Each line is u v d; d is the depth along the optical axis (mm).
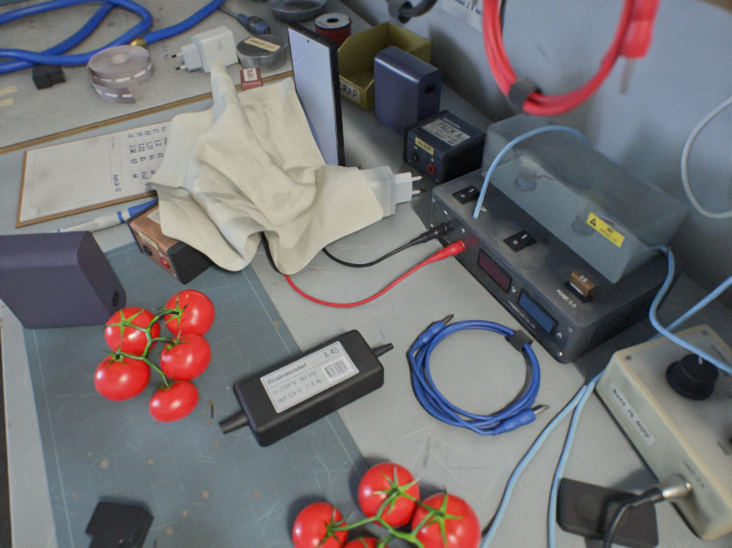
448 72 782
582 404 416
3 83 806
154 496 381
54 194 614
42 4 958
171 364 419
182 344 425
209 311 458
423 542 326
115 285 482
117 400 417
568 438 399
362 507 350
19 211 598
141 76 789
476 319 480
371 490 345
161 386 412
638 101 510
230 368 451
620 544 350
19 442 415
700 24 432
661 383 373
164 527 367
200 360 425
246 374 447
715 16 419
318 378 407
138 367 419
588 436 403
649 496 344
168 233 477
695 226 504
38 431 420
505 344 461
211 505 376
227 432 396
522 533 359
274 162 613
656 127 503
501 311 486
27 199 609
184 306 442
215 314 491
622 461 390
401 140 673
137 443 408
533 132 466
